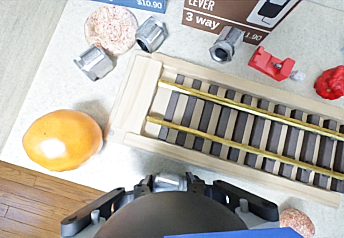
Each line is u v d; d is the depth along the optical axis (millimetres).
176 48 210
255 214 92
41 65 201
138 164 190
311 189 170
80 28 209
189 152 171
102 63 178
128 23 196
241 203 97
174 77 193
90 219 95
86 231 87
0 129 178
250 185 192
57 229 707
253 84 182
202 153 183
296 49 216
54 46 205
